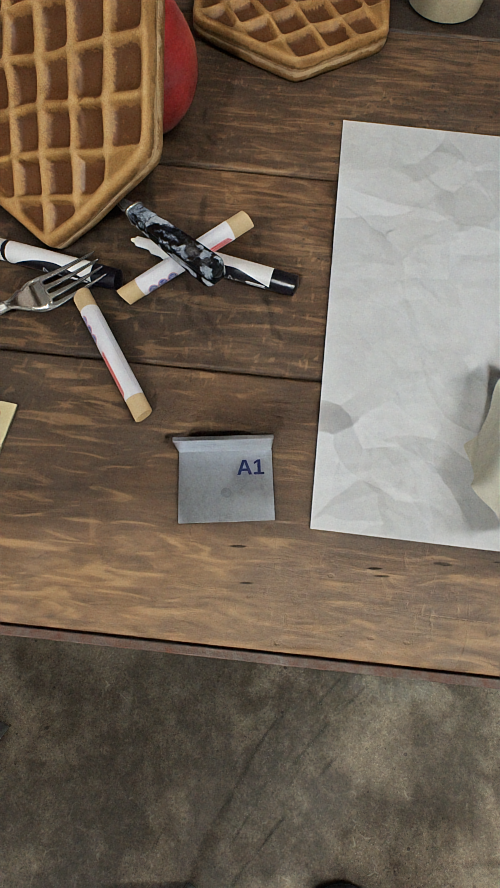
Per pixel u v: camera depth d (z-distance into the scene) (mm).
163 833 969
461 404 291
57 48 269
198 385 293
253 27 364
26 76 284
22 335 302
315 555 264
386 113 362
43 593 256
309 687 1053
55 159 287
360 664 251
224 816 979
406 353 300
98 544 264
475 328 306
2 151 308
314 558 264
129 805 982
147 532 266
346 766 1010
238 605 256
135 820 975
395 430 285
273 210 334
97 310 293
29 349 300
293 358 300
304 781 1000
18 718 1025
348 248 323
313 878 952
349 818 982
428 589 260
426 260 321
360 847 968
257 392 293
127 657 1064
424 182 340
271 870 954
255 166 344
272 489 272
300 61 352
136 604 255
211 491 271
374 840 972
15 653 1062
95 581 258
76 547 263
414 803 992
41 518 268
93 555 262
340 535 268
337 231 327
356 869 957
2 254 305
